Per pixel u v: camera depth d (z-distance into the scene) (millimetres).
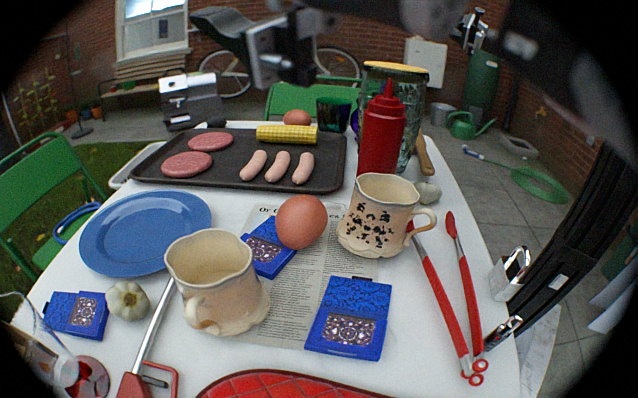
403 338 256
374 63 401
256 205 435
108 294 239
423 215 425
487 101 2591
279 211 348
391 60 2852
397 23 75
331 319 264
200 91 2490
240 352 241
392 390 207
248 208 430
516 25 51
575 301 969
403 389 207
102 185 1769
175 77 2359
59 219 1426
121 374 197
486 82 2445
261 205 435
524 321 337
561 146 1969
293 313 282
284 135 592
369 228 312
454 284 312
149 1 2599
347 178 508
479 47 369
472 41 388
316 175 509
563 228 268
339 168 507
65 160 716
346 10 80
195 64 3103
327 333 250
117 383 187
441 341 249
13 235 1191
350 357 236
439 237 383
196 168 497
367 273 329
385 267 338
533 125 2436
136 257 327
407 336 258
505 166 2122
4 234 1173
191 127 2690
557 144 2032
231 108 3217
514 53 58
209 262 274
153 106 3555
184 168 497
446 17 73
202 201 411
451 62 2723
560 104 55
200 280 287
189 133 666
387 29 2588
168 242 354
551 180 2005
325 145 618
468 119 2813
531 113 2443
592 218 214
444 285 312
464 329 258
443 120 2804
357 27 2625
